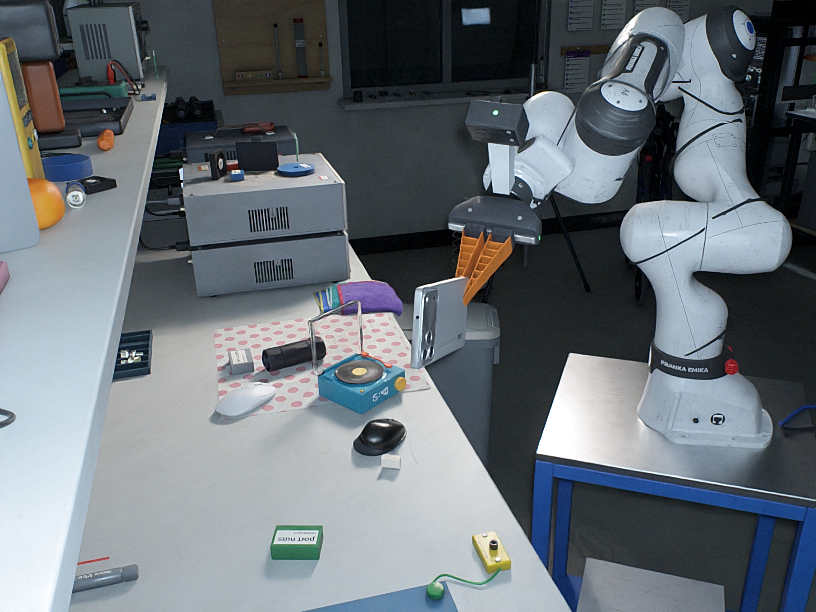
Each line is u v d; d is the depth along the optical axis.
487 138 0.928
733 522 2.288
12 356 0.512
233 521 1.057
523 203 0.990
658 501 2.385
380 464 1.171
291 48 3.973
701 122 1.265
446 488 1.113
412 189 4.459
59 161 0.997
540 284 4.042
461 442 1.220
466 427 2.282
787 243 1.160
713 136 1.243
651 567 2.125
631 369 1.520
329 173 1.839
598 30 4.372
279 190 1.720
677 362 1.264
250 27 3.884
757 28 4.058
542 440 1.299
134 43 1.775
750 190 1.198
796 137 4.065
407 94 4.130
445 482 1.126
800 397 1.408
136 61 1.791
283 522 1.053
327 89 4.112
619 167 1.019
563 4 4.261
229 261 1.753
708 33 1.229
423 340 0.799
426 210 4.533
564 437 1.306
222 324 1.656
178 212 2.264
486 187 1.058
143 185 0.937
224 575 0.963
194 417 1.309
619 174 1.035
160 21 3.779
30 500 0.369
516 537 1.014
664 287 1.232
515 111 0.892
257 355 1.515
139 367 1.476
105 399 0.489
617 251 4.480
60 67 2.007
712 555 2.163
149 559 0.993
